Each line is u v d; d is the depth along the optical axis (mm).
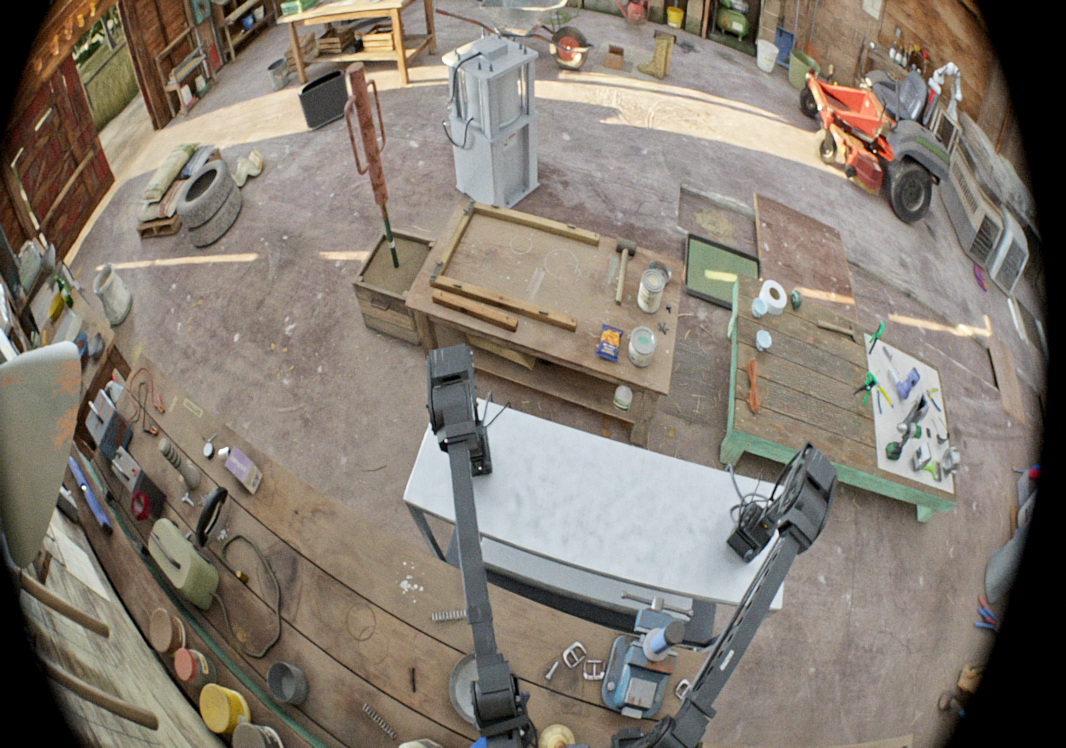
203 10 4688
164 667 714
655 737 527
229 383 2445
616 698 837
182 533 1000
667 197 3109
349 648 937
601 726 835
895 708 1202
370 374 2446
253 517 1103
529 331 2010
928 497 1508
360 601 1001
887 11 3350
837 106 3442
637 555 1134
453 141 2956
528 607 994
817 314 2130
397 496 2093
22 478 170
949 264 2819
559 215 3022
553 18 4967
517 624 974
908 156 2785
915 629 1391
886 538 1722
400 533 2000
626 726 829
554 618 977
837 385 1893
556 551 1155
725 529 1143
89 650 395
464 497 707
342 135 3755
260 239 3110
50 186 2950
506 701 573
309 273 2872
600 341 1933
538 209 3059
